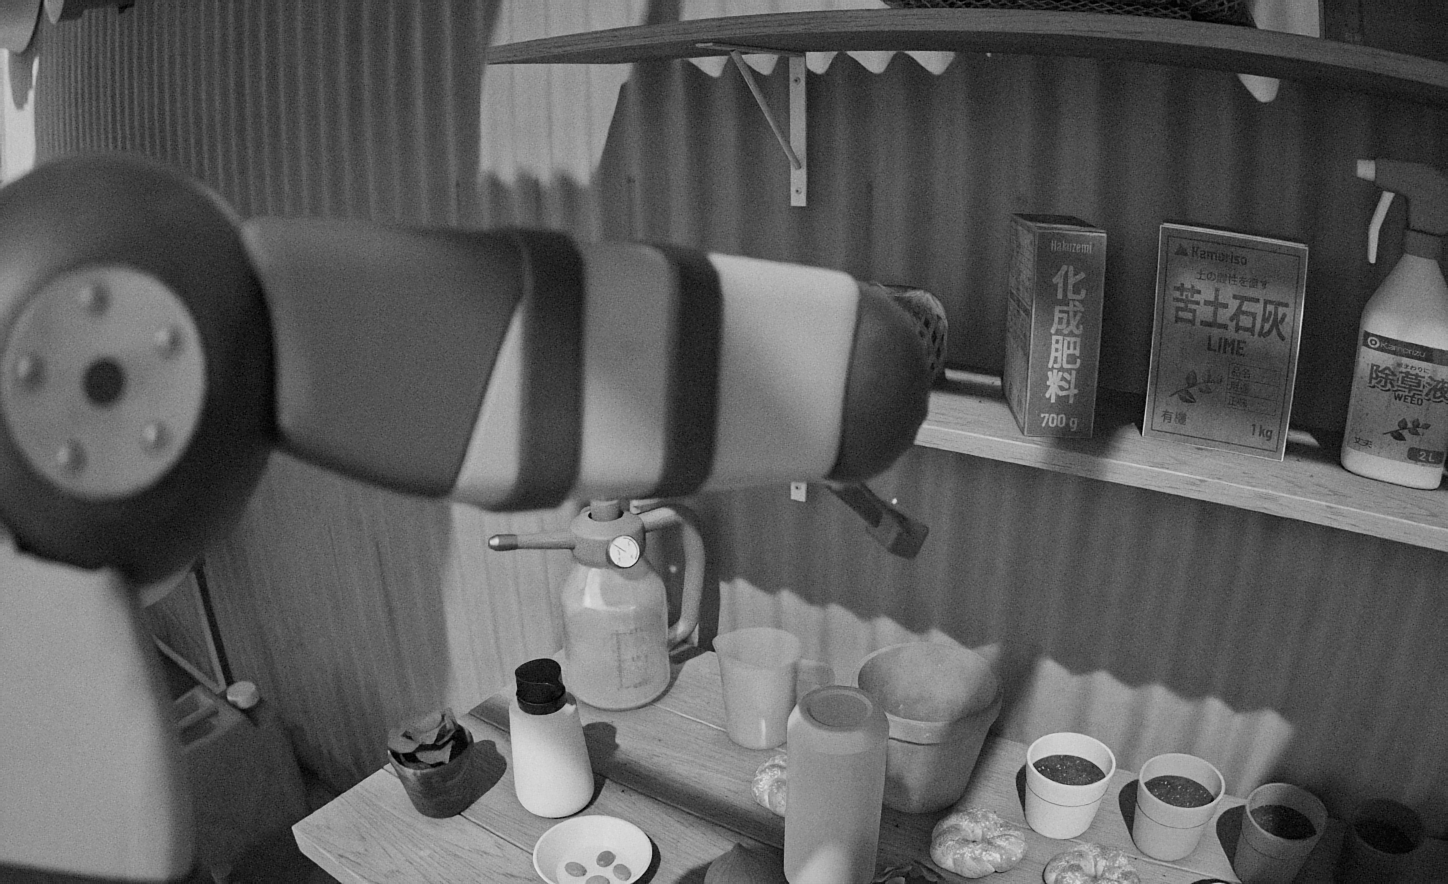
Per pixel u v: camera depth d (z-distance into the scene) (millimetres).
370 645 1723
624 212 1109
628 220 1110
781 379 256
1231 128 710
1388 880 670
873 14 650
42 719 132
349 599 1723
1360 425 615
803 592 1136
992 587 990
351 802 918
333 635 1832
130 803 145
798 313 257
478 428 197
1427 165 529
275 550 1838
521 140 1139
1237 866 769
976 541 1000
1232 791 899
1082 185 808
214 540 168
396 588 1602
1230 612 848
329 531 1675
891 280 945
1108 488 899
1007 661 1015
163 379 139
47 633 133
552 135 1112
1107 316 842
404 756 911
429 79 1199
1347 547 773
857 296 277
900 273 934
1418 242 550
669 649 1223
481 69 1137
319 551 1725
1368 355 597
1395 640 755
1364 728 795
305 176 1407
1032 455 700
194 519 154
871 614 1098
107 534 139
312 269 167
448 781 880
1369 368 598
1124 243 816
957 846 827
